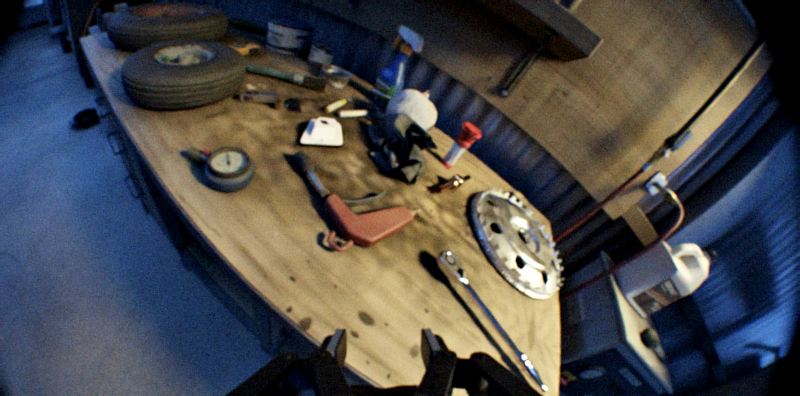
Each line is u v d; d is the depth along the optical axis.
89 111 0.923
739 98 0.181
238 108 0.373
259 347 0.842
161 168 0.236
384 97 0.593
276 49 0.609
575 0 0.262
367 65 0.811
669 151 0.339
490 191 0.540
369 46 0.754
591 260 0.780
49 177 0.612
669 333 0.682
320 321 0.228
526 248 0.436
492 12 0.447
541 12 0.269
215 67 0.306
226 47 0.364
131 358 0.547
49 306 0.409
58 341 0.378
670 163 0.386
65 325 0.428
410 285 0.304
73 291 0.513
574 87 0.452
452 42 0.539
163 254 0.848
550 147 0.568
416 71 0.736
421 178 0.474
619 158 0.472
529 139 0.685
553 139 0.553
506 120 0.697
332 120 0.415
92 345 0.471
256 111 0.389
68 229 0.603
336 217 0.299
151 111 0.276
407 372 0.229
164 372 0.593
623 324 0.398
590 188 0.559
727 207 0.311
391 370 0.224
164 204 0.587
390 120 0.465
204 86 0.296
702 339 0.489
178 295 0.792
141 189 0.636
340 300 0.252
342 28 0.751
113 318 0.580
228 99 0.377
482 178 0.616
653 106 0.355
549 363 0.315
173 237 0.699
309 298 0.238
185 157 0.264
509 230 0.445
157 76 0.240
